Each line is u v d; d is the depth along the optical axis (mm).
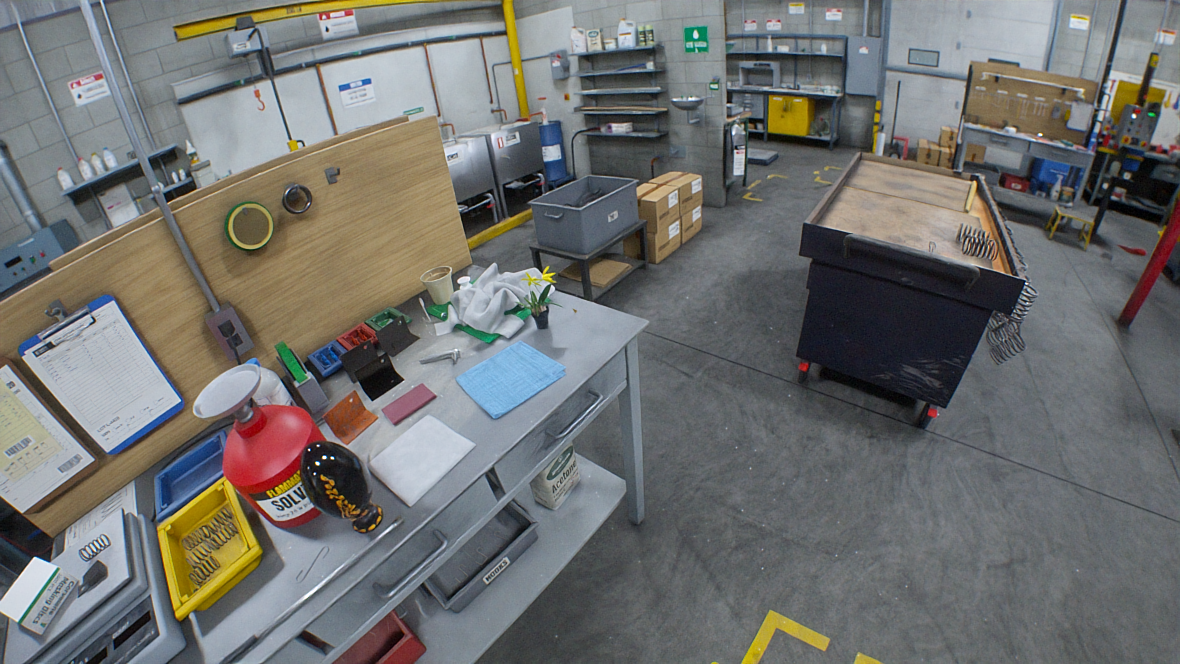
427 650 982
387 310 1149
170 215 646
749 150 5712
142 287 646
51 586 334
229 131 2587
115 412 623
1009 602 919
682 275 2992
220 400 519
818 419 1769
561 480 1344
